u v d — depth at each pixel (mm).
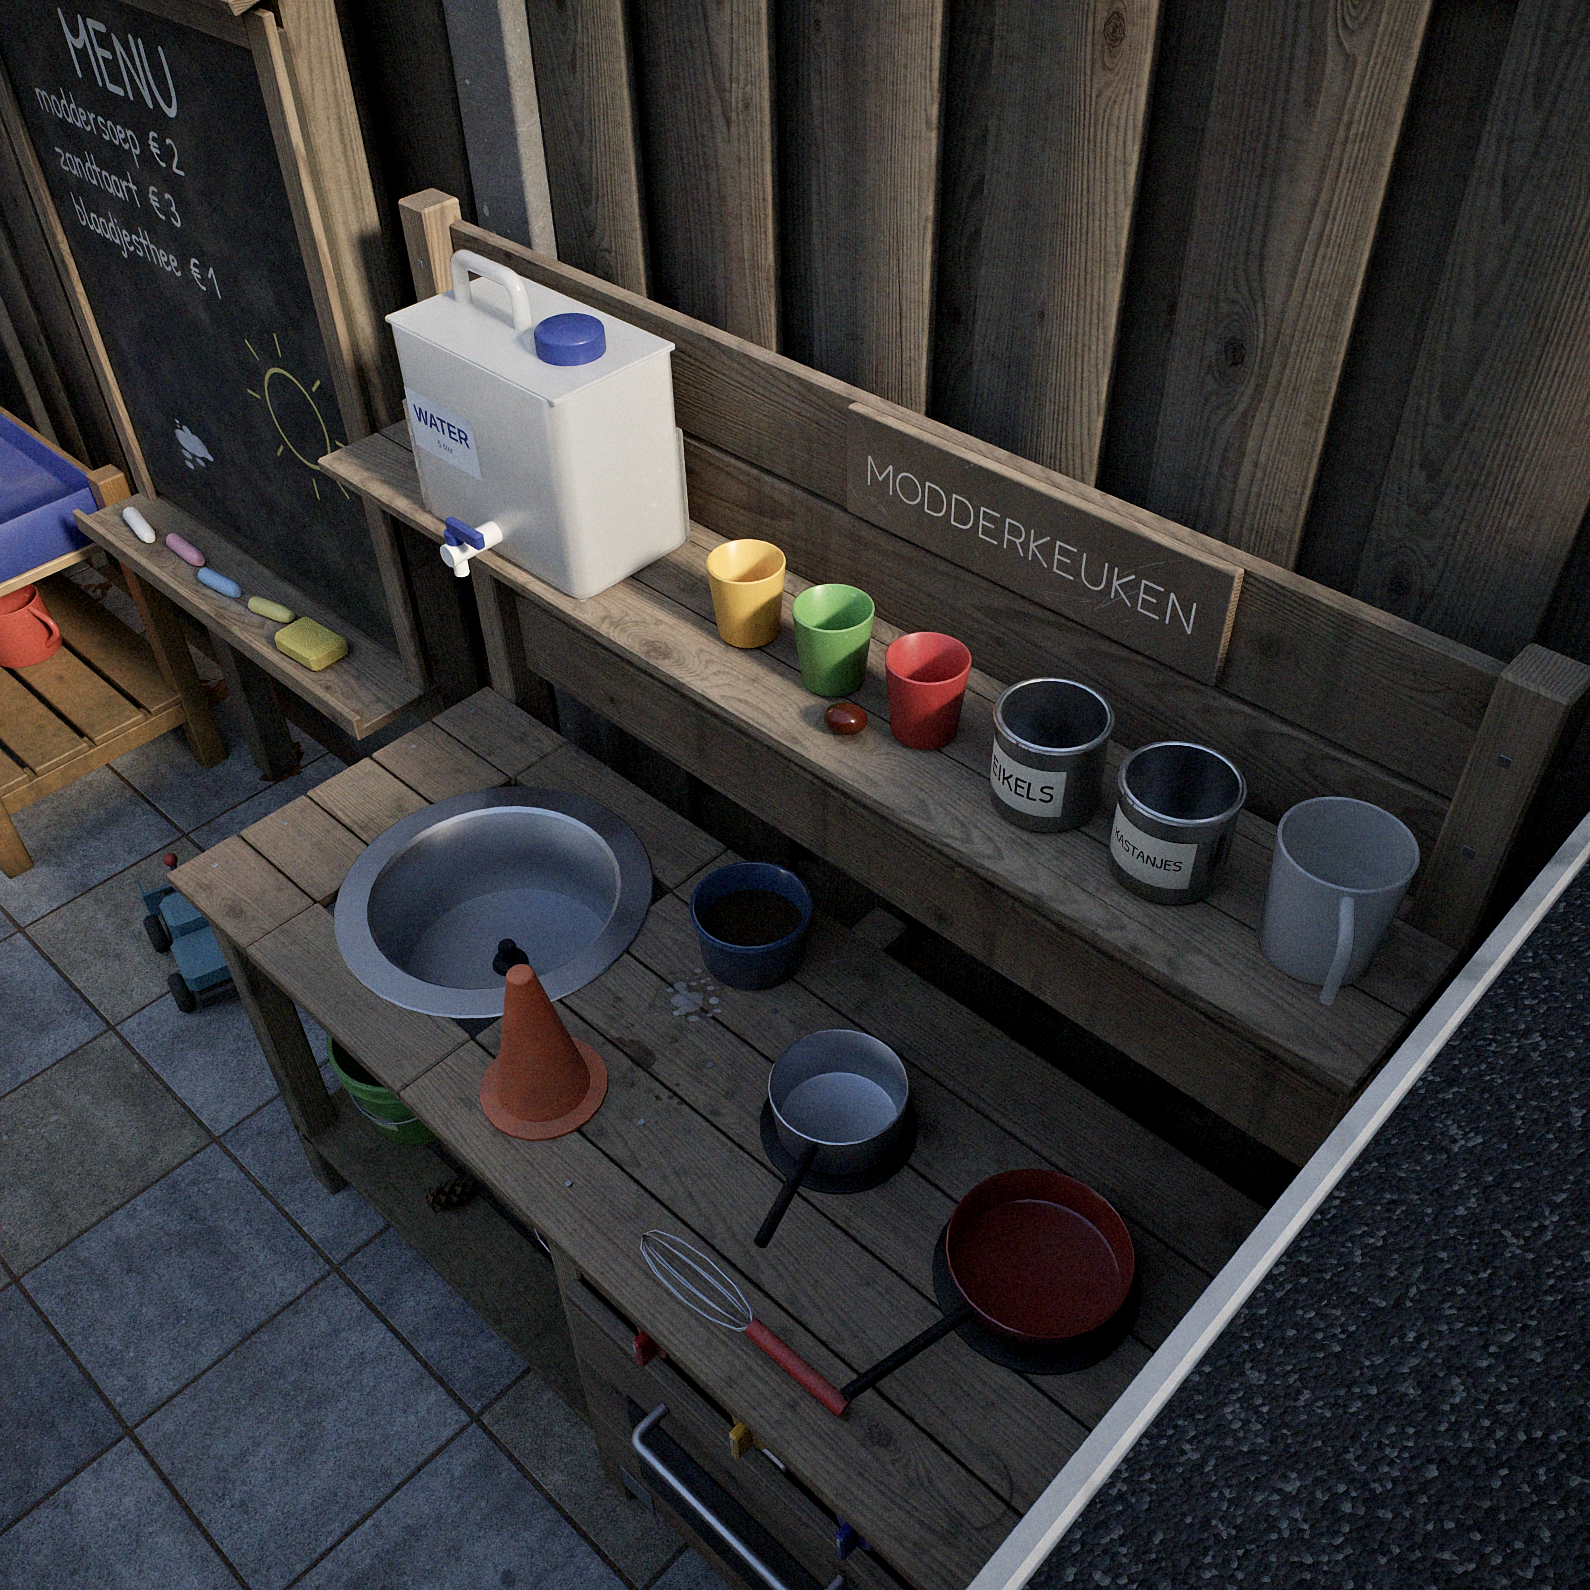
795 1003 1534
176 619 2555
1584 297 900
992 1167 1388
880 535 1291
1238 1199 1359
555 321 1288
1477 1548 395
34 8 1770
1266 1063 1293
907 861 1515
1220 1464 452
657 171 1455
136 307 2014
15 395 3009
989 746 1216
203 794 2701
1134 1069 1608
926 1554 1141
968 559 1210
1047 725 1169
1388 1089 570
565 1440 1833
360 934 1610
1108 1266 1306
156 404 2142
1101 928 1070
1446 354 976
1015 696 1138
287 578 2136
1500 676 922
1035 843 1134
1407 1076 573
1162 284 1133
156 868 2565
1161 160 1081
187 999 2300
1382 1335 470
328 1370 1903
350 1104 2038
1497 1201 500
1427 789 1041
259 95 1520
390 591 1886
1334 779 1084
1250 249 1034
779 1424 1216
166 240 1843
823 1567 1302
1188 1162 1388
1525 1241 480
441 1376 1896
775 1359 1238
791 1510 1282
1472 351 963
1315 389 1054
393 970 1572
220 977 2296
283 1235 2045
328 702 1938
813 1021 1517
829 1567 1290
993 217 1169
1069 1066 1690
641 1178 1387
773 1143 1407
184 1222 2062
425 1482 1799
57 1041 2296
